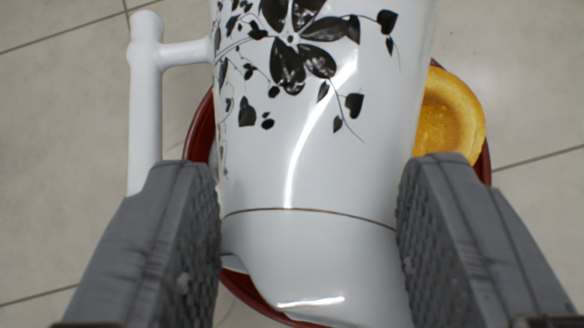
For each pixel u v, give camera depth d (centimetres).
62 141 33.5
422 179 8.8
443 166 8.6
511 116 29.9
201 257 9.0
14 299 32.5
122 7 34.3
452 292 7.0
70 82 34.1
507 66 30.3
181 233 7.8
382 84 11.4
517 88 30.1
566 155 29.2
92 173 32.9
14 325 32.2
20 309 32.3
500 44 30.6
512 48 30.4
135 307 6.3
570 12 30.3
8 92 34.6
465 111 21.3
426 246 8.6
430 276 8.2
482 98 30.3
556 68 29.9
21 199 33.4
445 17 31.2
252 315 30.3
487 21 30.9
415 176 9.3
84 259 32.2
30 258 32.7
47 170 33.4
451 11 31.2
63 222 32.7
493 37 30.7
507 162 29.6
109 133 33.2
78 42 34.4
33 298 32.3
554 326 5.5
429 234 8.2
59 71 34.3
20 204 33.3
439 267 7.8
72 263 32.3
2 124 34.3
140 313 6.2
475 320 6.2
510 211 7.5
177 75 33.1
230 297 30.6
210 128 26.9
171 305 7.1
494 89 30.2
